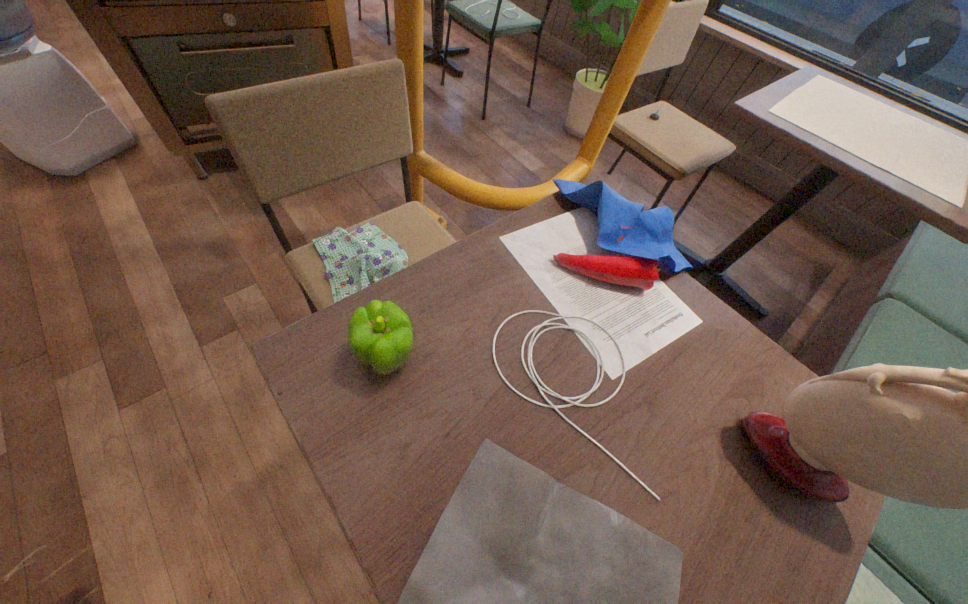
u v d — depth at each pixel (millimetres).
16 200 1417
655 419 453
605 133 1275
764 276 1720
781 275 1740
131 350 1146
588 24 1692
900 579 647
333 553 923
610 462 416
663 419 454
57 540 870
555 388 460
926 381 292
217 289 1308
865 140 989
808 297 1678
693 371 500
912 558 667
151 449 1001
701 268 1633
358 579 900
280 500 972
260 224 1506
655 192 1994
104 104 1524
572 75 2706
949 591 643
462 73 2441
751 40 1896
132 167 1597
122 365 1117
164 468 980
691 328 542
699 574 365
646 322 538
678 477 416
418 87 1077
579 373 476
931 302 1079
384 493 370
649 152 1393
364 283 816
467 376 454
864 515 419
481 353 474
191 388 1105
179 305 1254
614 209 579
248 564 889
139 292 1263
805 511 413
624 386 474
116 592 832
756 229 1381
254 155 686
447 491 378
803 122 1004
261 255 1418
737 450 444
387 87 771
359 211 1622
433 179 1256
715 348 527
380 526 354
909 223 1733
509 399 444
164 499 941
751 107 1020
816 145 938
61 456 966
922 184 888
